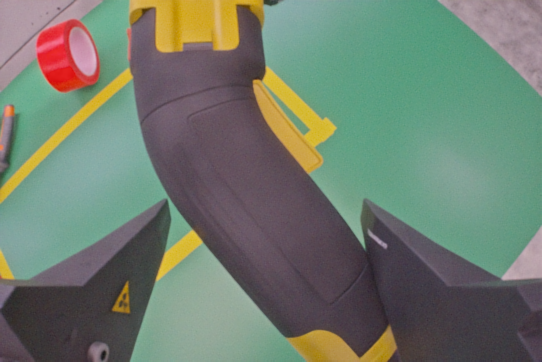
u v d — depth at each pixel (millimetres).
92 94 522
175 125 106
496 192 427
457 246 416
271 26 522
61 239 466
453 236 420
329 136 468
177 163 106
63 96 528
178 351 415
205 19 117
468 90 467
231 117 109
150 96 109
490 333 56
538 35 1272
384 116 468
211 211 106
